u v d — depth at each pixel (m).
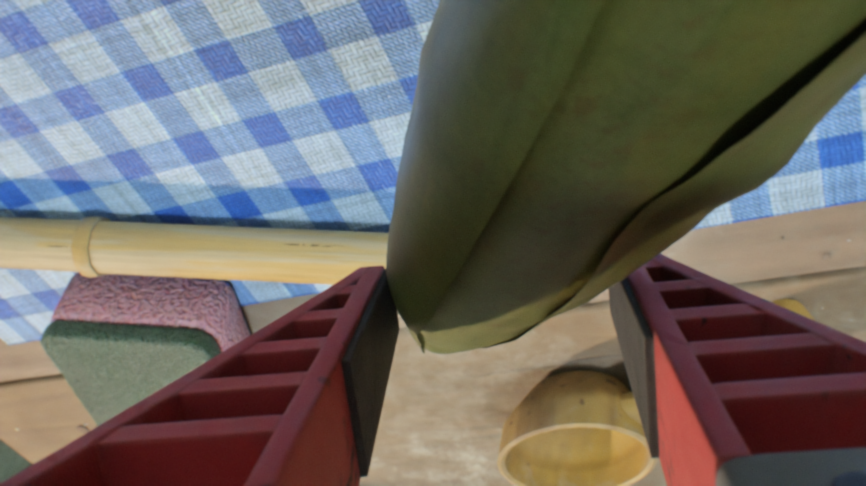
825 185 0.257
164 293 0.317
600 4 0.053
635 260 0.088
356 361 0.101
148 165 0.287
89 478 0.081
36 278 0.341
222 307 0.316
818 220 0.271
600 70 0.059
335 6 0.234
